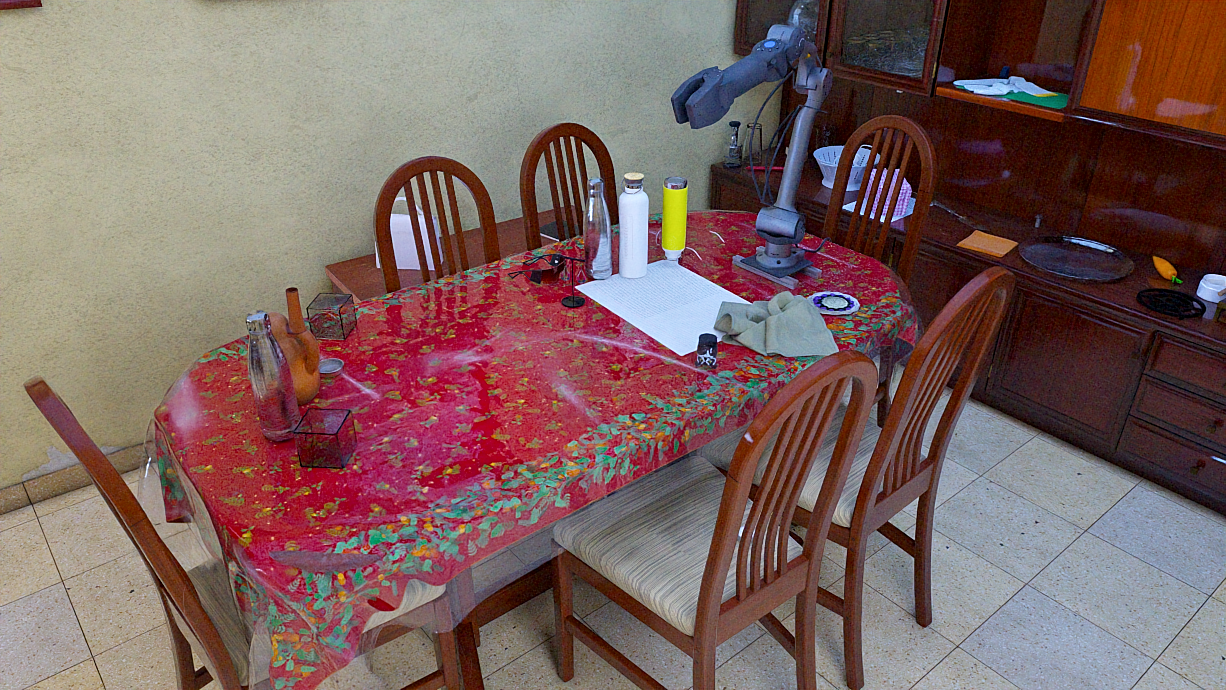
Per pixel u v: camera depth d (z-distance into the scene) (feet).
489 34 9.650
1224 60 7.551
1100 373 8.965
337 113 9.007
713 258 7.773
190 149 8.316
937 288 10.129
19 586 7.782
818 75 6.931
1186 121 7.920
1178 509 8.685
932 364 5.682
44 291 8.066
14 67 7.263
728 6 11.485
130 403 8.947
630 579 5.736
